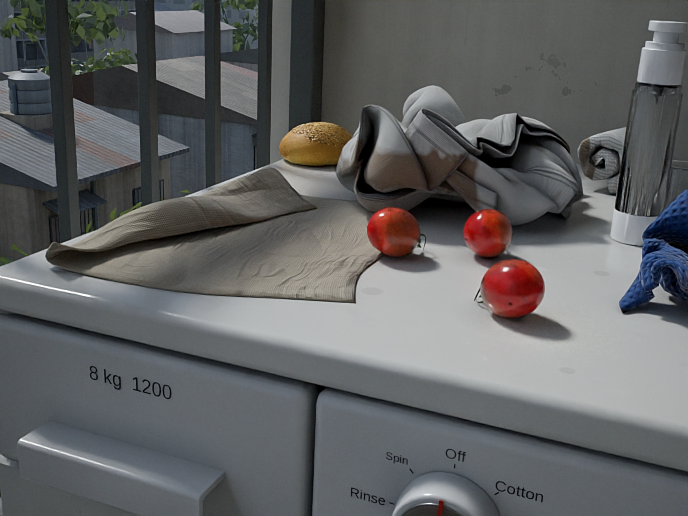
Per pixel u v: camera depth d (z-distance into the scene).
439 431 0.395
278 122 1.099
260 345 0.424
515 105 0.974
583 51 0.929
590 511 0.376
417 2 0.986
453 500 0.380
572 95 0.947
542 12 0.935
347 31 1.029
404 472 0.409
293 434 0.428
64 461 0.462
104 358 0.465
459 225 0.631
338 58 1.043
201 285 0.482
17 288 0.479
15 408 0.504
